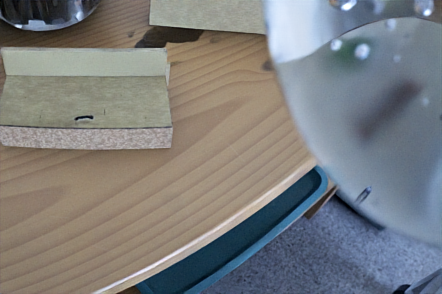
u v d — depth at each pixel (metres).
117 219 0.152
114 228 0.148
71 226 0.145
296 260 0.649
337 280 0.592
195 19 0.271
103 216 0.152
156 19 0.273
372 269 0.601
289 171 0.179
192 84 0.231
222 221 0.154
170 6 0.266
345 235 0.692
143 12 0.290
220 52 0.258
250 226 0.545
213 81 0.234
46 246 0.134
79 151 0.182
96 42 0.256
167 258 0.137
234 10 0.266
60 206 0.153
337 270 0.615
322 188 0.590
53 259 0.129
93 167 0.175
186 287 0.445
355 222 0.720
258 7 0.264
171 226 0.151
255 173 0.178
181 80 0.233
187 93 0.224
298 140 0.197
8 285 0.113
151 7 0.267
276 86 0.233
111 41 0.258
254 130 0.203
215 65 0.246
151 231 0.148
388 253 0.630
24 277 0.119
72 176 0.169
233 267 0.465
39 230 0.140
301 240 0.692
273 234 0.515
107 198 0.161
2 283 0.113
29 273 0.121
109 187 0.166
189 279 0.460
